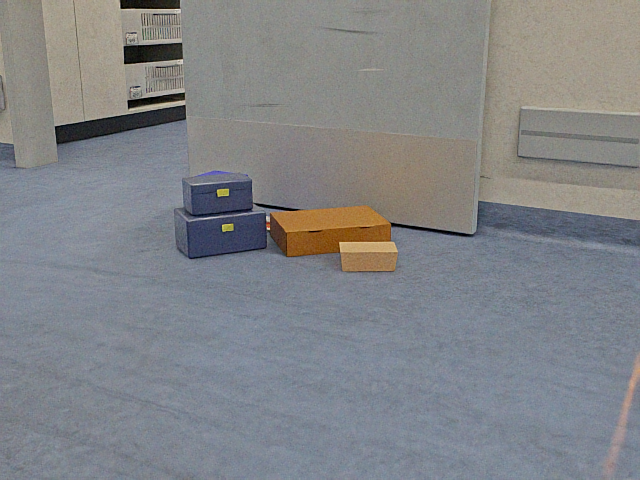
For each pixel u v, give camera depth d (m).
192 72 2.620
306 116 2.443
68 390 1.362
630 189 2.090
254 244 2.150
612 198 2.120
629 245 2.127
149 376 1.415
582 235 2.184
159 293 1.829
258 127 2.544
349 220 2.188
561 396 1.343
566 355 1.503
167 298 1.797
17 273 1.967
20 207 2.624
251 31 2.461
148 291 1.842
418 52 2.204
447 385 1.382
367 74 2.301
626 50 2.005
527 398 1.336
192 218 2.057
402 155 2.313
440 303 1.768
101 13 3.918
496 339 1.575
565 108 2.104
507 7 2.125
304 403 1.318
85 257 2.094
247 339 1.574
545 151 2.153
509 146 2.224
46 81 3.289
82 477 1.109
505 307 1.745
